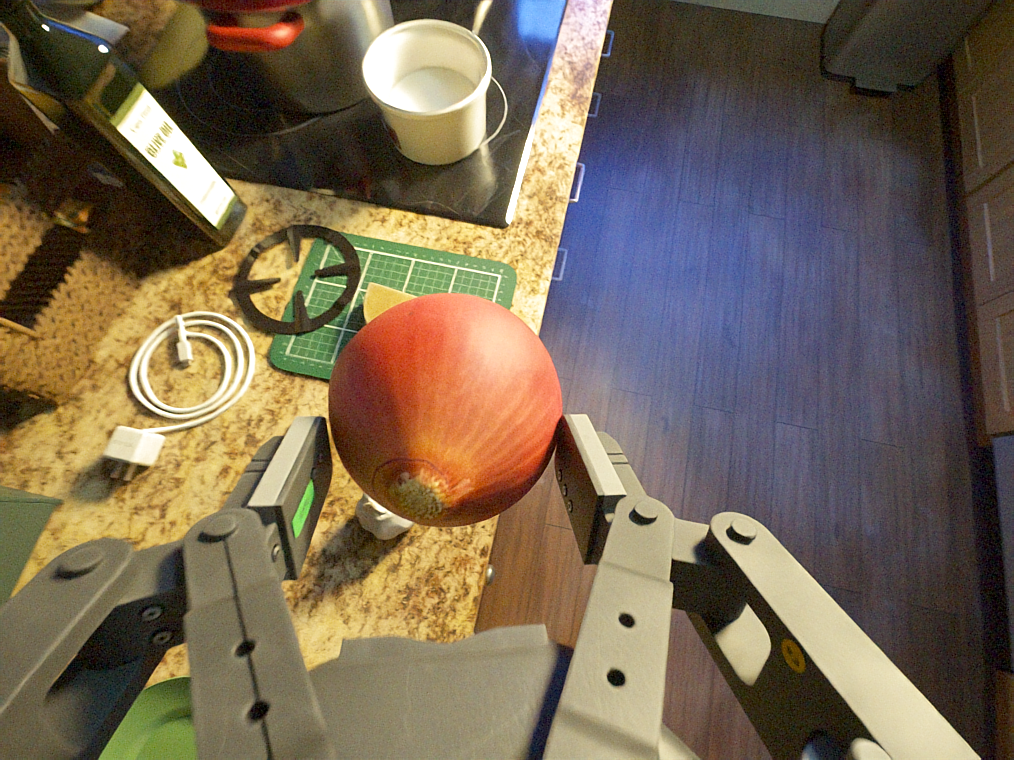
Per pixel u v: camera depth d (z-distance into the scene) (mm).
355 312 506
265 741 51
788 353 1486
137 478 453
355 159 566
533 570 1284
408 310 126
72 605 69
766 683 79
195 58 614
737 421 1417
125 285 505
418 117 482
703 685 1203
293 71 525
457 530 441
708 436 1402
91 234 527
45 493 448
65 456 459
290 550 97
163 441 462
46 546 434
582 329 1505
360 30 521
